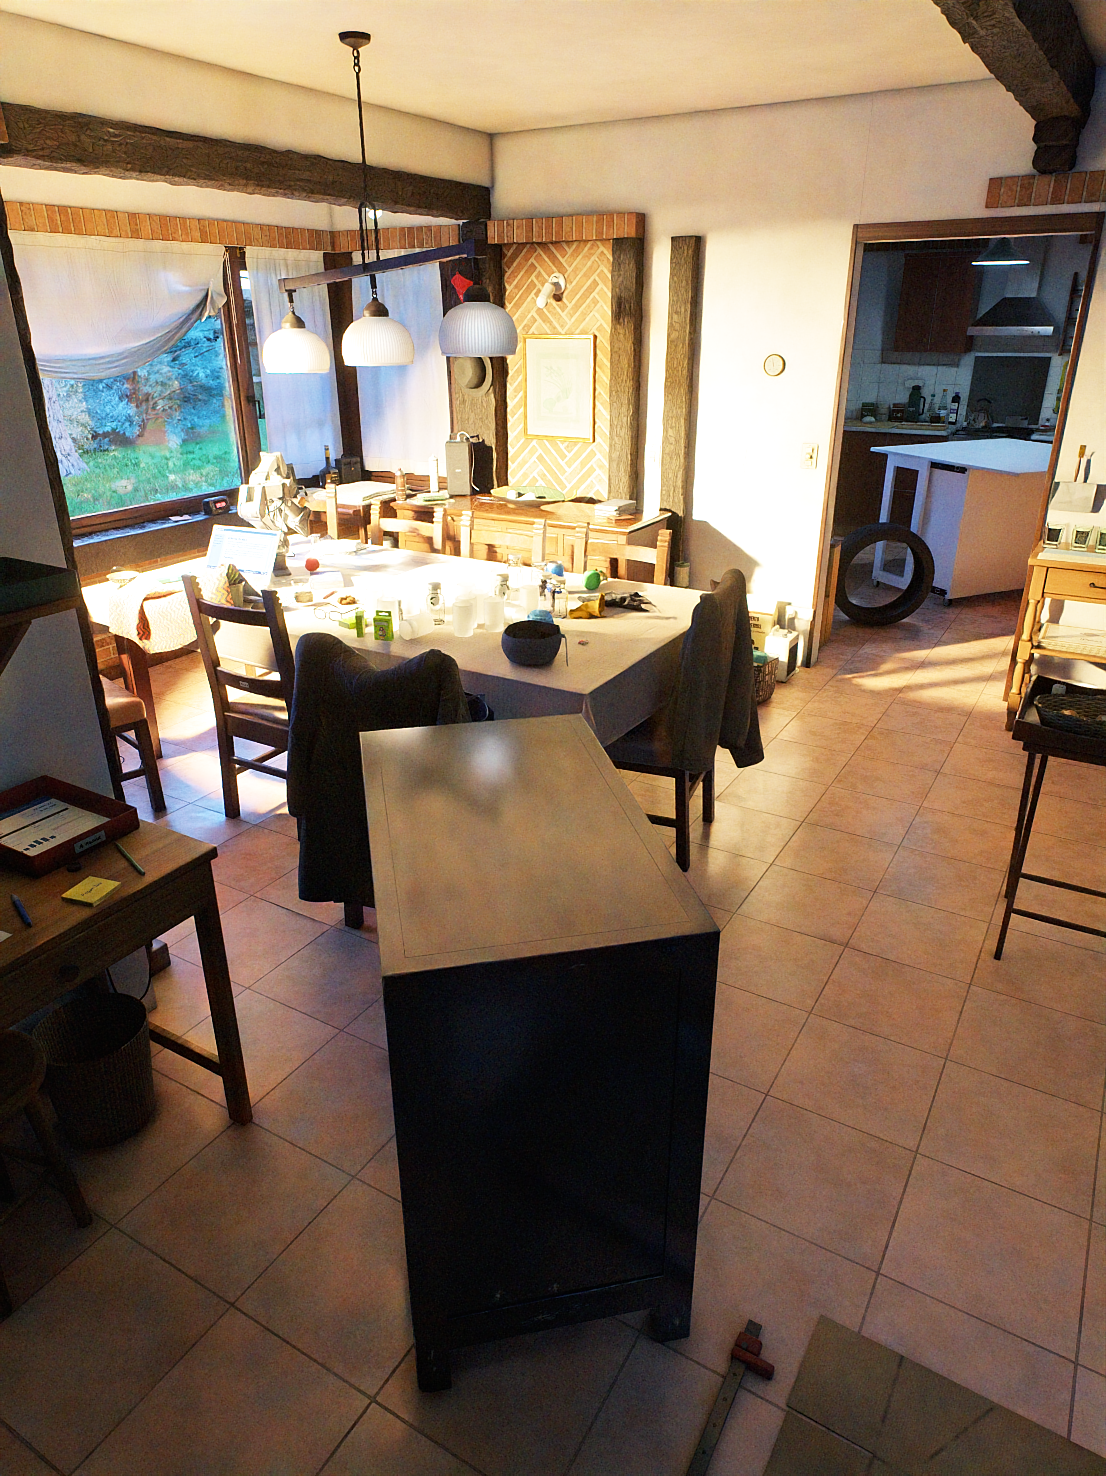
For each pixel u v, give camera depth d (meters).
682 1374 1.787
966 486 5.980
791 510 5.044
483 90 4.146
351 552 4.486
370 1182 2.181
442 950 1.443
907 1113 2.360
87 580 4.934
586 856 1.689
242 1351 1.831
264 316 5.586
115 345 4.798
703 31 3.289
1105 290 4.062
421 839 1.746
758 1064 2.514
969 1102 2.392
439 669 2.512
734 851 3.501
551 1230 1.667
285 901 3.219
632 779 4.042
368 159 4.461
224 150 3.759
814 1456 1.656
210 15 3.090
